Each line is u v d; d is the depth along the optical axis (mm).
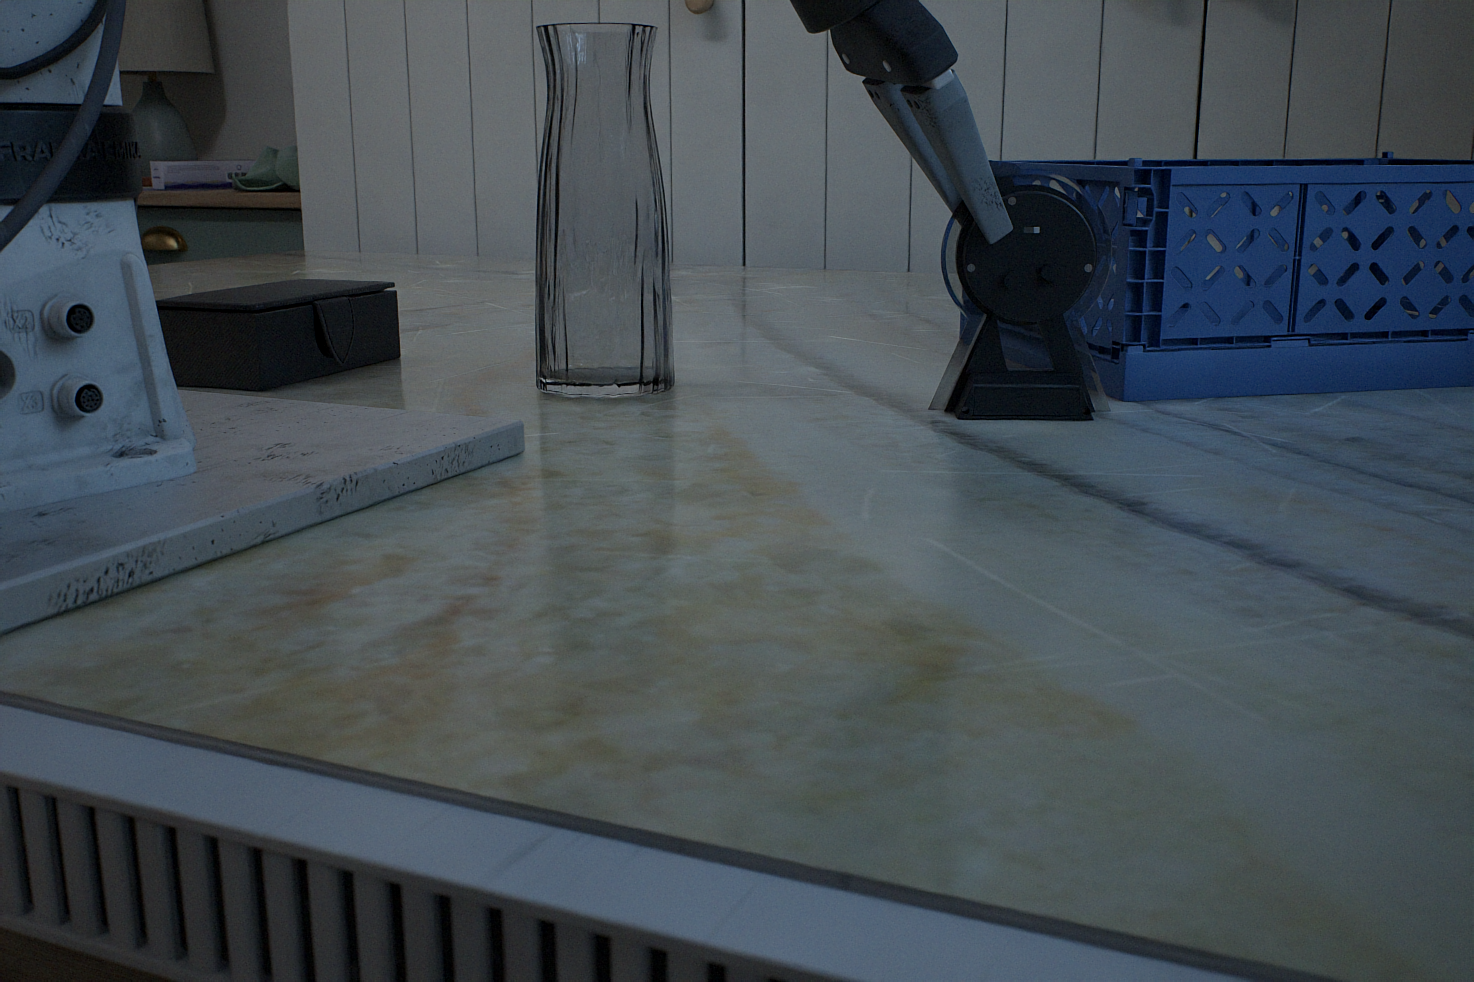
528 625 444
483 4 1856
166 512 516
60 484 532
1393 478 631
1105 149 1596
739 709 378
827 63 1700
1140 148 1582
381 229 1992
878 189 1706
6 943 1618
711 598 470
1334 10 1479
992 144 1643
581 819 320
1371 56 1475
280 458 603
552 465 661
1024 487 617
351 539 540
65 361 552
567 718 373
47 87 546
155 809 330
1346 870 294
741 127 1757
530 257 1909
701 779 337
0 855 359
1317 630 437
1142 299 805
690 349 1024
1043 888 288
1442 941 268
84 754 359
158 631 440
